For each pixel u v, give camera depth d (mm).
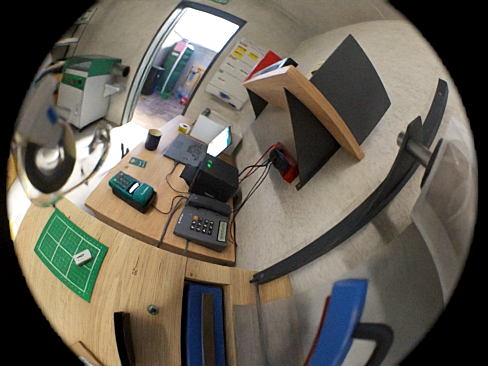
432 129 72
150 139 602
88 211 723
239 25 1052
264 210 566
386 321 76
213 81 1454
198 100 1601
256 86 561
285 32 1031
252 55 1260
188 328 184
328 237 234
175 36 2372
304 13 670
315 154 374
